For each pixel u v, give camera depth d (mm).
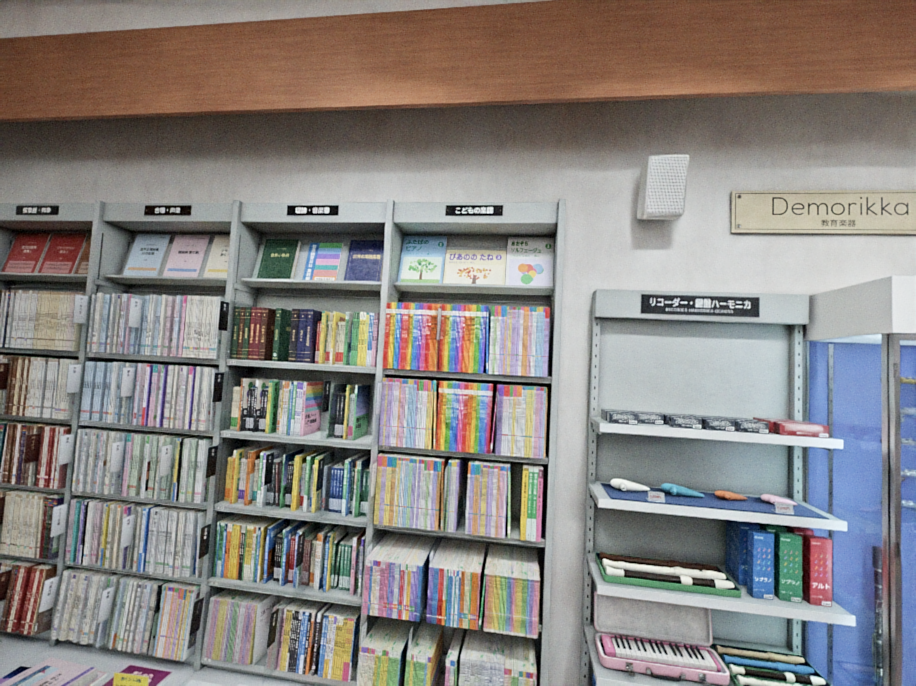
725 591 1643
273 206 2149
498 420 1884
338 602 1952
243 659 1992
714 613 1922
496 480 1870
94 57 2183
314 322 2101
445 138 2269
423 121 2293
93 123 2589
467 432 1901
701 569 1804
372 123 2333
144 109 2121
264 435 2055
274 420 2119
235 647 2004
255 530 2057
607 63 1812
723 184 2057
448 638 2076
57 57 2216
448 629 2079
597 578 1737
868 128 1984
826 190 1973
